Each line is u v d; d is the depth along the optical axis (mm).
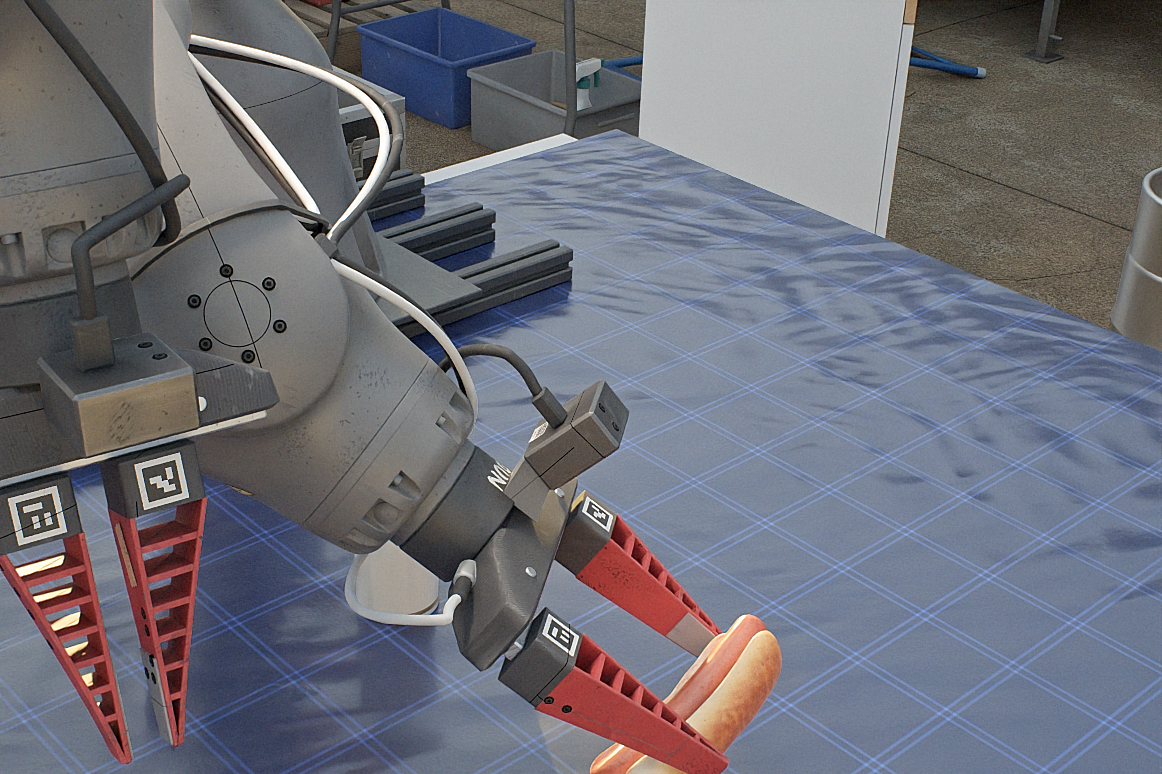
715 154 2913
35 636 1014
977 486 1203
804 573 1100
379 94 857
